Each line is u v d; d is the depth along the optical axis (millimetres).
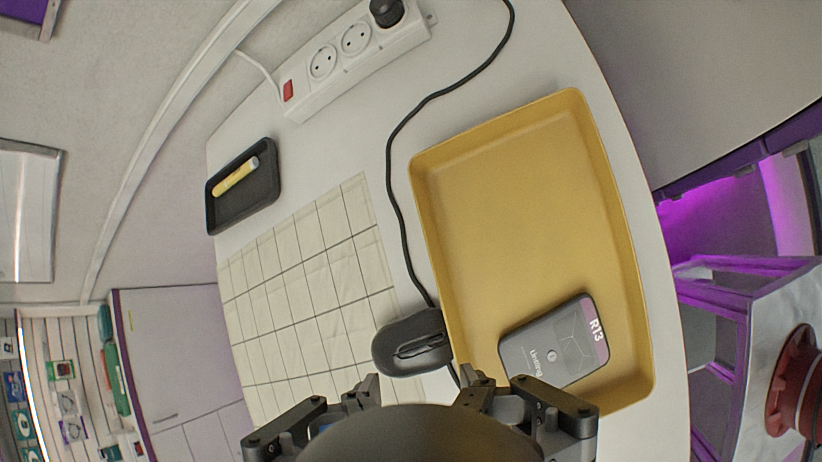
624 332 254
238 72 413
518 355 277
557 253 285
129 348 890
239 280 450
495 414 132
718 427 742
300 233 402
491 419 60
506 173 306
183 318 1234
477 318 311
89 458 627
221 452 1144
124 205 488
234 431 1272
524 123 292
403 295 346
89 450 646
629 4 278
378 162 364
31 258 349
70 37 153
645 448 233
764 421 218
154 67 303
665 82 276
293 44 418
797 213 486
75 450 560
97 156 349
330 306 380
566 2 472
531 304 292
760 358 248
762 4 73
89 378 818
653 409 235
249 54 392
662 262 245
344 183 379
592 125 241
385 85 366
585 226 275
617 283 260
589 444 81
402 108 356
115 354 828
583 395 264
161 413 931
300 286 399
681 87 245
